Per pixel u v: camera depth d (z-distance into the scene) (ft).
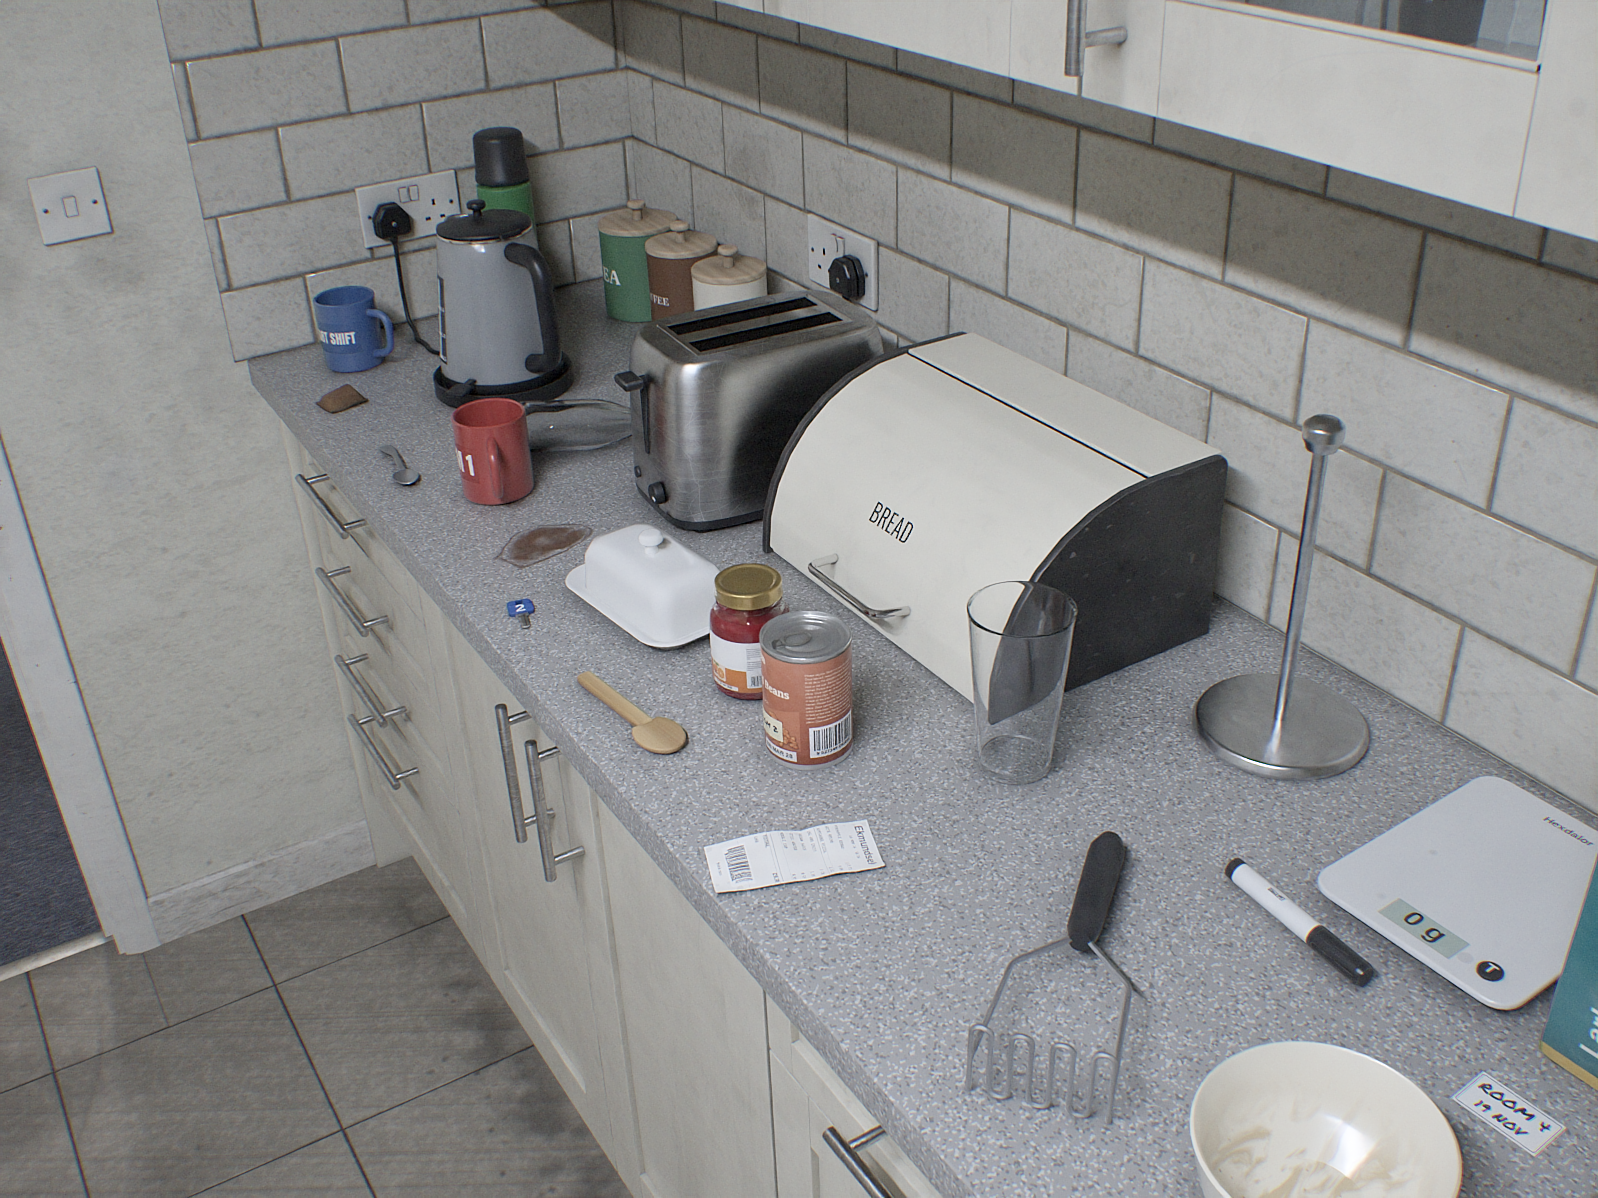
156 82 6.330
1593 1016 3.108
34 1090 7.176
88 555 7.016
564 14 7.127
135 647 7.323
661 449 5.328
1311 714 4.291
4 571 6.804
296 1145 6.872
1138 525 4.357
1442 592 4.151
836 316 5.458
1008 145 5.158
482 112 7.120
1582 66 2.301
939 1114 3.192
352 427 6.321
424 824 7.447
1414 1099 2.926
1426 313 3.928
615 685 4.616
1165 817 3.998
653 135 7.369
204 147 6.531
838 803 4.097
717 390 5.167
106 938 8.068
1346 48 2.662
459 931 8.060
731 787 4.171
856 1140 3.576
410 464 5.994
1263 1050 3.032
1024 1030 3.384
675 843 3.977
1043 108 4.949
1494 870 3.682
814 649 4.101
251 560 7.457
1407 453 4.115
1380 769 4.136
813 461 5.051
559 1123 6.948
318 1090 7.148
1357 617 4.446
